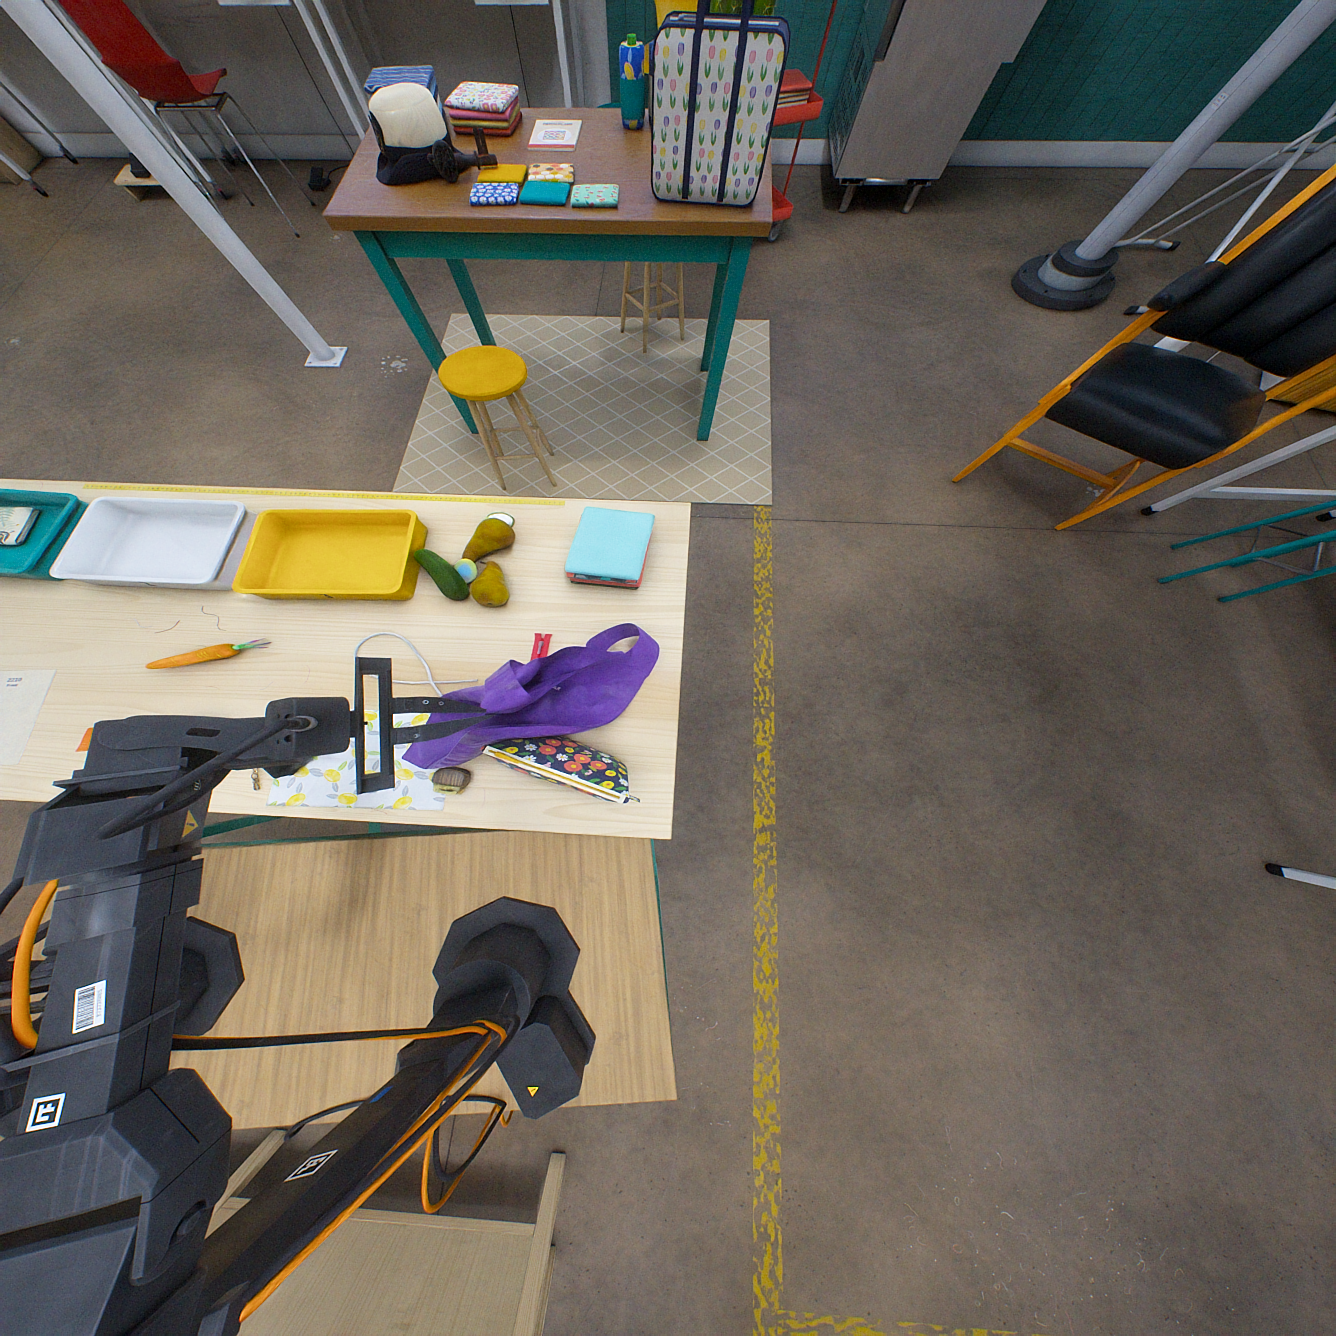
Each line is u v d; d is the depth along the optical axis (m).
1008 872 1.168
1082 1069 1.028
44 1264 0.131
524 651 0.563
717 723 1.313
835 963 1.106
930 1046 1.047
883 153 1.890
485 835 0.530
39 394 1.808
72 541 0.577
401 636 0.569
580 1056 0.434
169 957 0.180
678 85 0.768
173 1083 0.163
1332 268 0.947
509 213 0.938
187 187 1.255
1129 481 1.581
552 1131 1.006
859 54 1.779
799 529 1.535
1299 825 1.196
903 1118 1.004
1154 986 1.080
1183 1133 0.988
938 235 2.064
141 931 0.174
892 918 1.137
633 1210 0.959
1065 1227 0.940
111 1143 0.142
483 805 0.501
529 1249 0.807
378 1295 0.732
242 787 0.511
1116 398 1.108
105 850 0.166
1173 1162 0.972
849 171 1.956
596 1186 0.973
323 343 1.780
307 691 0.549
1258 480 1.574
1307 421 1.661
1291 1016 1.056
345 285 2.008
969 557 1.488
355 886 0.514
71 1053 0.154
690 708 1.329
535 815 0.496
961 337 1.837
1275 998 1.068
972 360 1.792
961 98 1.717
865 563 1.486
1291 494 1.371
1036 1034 1.052
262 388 1.800
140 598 0.597
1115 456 1.620
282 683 0.553
